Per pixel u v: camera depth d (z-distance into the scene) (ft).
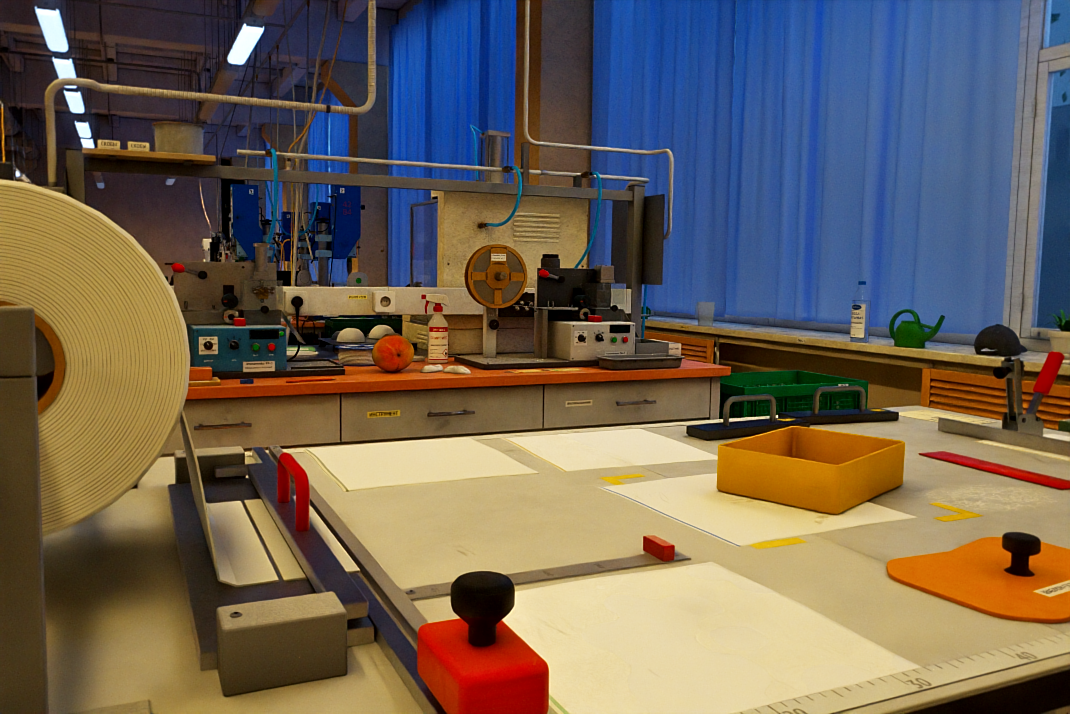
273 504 2.774
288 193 58.221
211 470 3.306
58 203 1.962
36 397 1.483
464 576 1.615
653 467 3.829
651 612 2.187
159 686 1.766
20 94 51.498
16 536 1.465
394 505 3.146
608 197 11.627
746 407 10.452
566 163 23.144
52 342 1.976
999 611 2.201
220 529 2.669
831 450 3.753
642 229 11.852
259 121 57.208
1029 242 13.192
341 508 3.096
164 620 2.095
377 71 40.408
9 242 1.929
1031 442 4.374
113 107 53.591
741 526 2.947
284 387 8.094
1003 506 3.267
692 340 18.371
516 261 9.981
